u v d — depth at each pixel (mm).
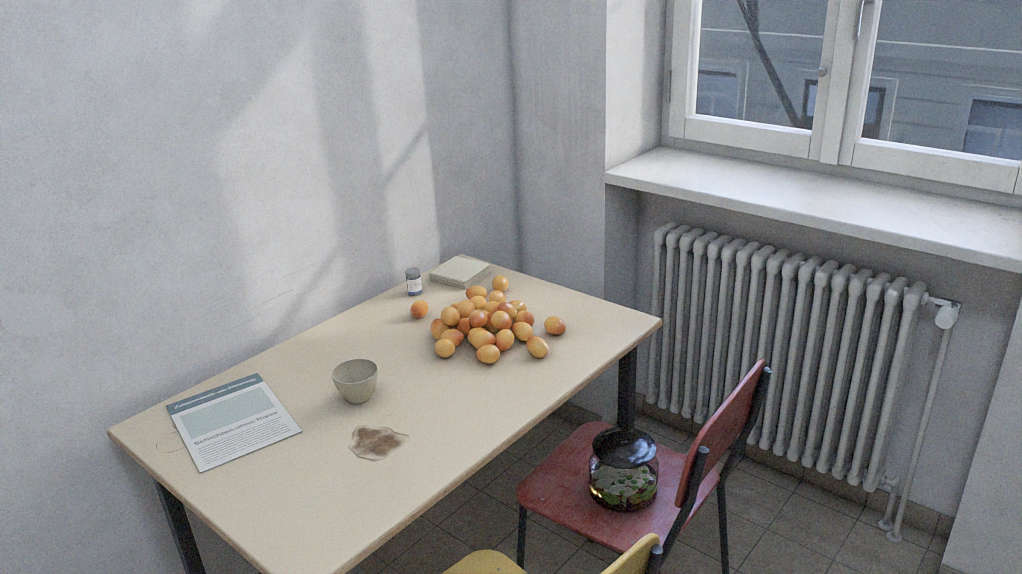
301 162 1826
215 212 1686
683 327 2378
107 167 1479
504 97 2327
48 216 1418
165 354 1683
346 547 1249
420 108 2074
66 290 1480
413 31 1983
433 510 2372
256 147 1721
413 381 1687
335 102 1855
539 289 2061
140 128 1508
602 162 2223
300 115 1788
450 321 1805
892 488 2143
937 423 2047
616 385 2653
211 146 1637
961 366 1946
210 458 1469
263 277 1830
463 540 2251
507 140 2392
